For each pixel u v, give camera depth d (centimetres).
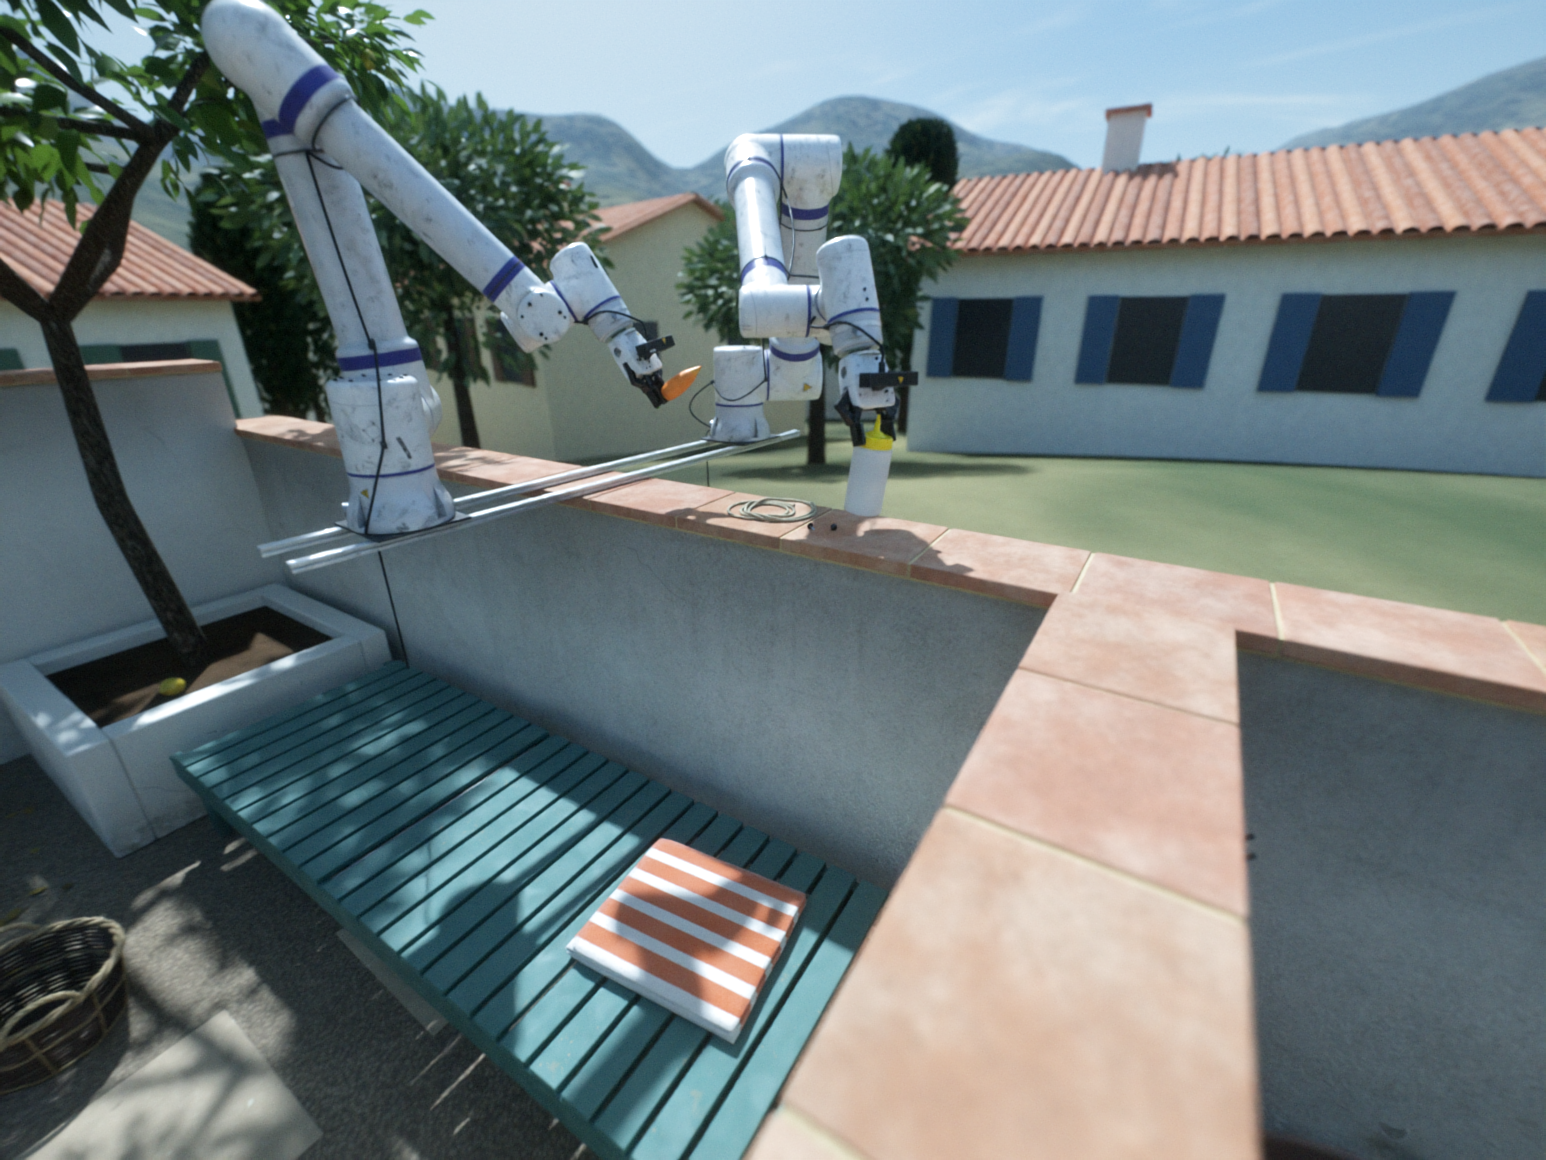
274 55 103.7
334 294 129.0
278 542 126.1
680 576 154.4
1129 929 49.3
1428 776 89.2
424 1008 144.9
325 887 138.3
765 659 148.4
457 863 143.9
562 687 196.9
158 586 208.9
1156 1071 40.2
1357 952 101.3
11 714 217.0
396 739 185.4
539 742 188.4
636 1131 97.1
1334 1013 106.2
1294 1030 110.6
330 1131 123.5
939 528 136.9
